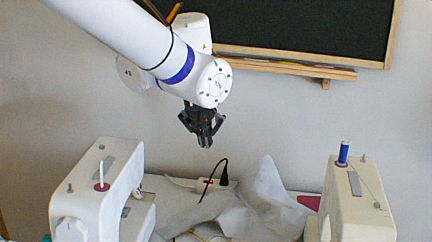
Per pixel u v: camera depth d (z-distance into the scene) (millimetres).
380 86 1384
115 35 764
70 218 892
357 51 1335
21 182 1678
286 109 1448
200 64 918
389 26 1296
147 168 1585
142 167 1199
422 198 1505
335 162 1117
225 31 1361
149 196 1437
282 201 1425
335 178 1059
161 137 1535
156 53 833
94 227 903
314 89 1413
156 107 1498
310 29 1329
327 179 1160
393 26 1287
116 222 1009
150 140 1544
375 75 1373
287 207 1377
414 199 1510
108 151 1106
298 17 1320
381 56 1331
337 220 953
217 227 1320
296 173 1525
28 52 1480
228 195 1383
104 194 935
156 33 819
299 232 1286
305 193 1511
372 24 1300
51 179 1654
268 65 1330
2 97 1554
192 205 1412
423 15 1289
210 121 1216
